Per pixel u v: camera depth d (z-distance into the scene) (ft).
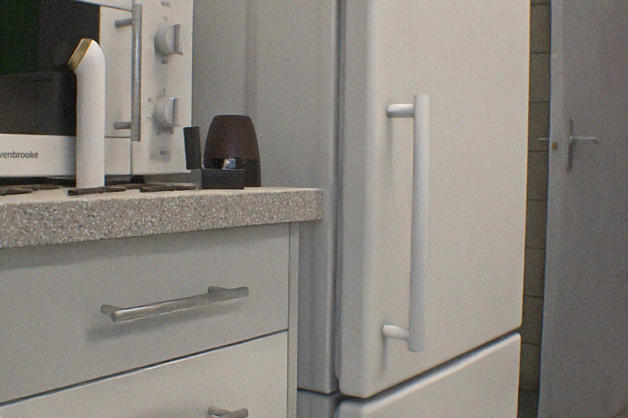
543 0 10.369
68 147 3.075
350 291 3.512
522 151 4.899
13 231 2.147
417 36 3.705
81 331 2.518
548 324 7.750
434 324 3.997
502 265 4.713
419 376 4.002
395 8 3.525
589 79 8.125
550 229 7.703
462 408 4.349
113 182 3.817
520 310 5.013
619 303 9.294
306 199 3.273
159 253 2.788
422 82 3.765
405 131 3.649
